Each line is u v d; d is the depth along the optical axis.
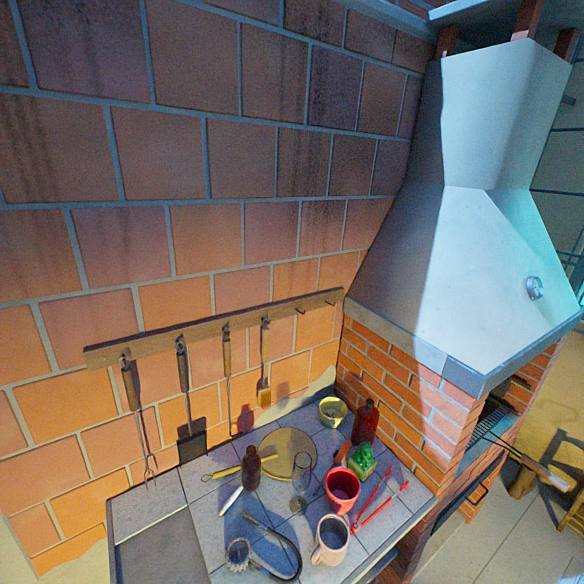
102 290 0.711
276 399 1.218
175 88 0.641
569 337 1.734
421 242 1.021
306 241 0.996
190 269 0.807
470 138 0.922
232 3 0.642
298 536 0.863
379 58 0.890
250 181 0.807
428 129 1.028
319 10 0.744
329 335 1.242
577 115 1.543
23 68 0.510
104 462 0.874
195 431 1.030
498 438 1.196
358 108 0.923
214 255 0.830
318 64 0.793
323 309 1.162
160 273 0.767
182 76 0.640
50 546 0.886
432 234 0.999
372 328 1.091
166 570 0.786
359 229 1.114
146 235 0.715
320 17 0.752
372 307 1.094
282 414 1.255
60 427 0.767
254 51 0.699
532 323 0.968
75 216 0.626
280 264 0.970
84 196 0.623
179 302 0.826
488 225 0.904
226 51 0.668
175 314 0.832
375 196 1.106
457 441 0.890
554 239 1.711
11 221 0.573
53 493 0.822
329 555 0.778
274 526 0.883
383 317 1.046
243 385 1.078
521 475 1.818
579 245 1.626
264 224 0.883
